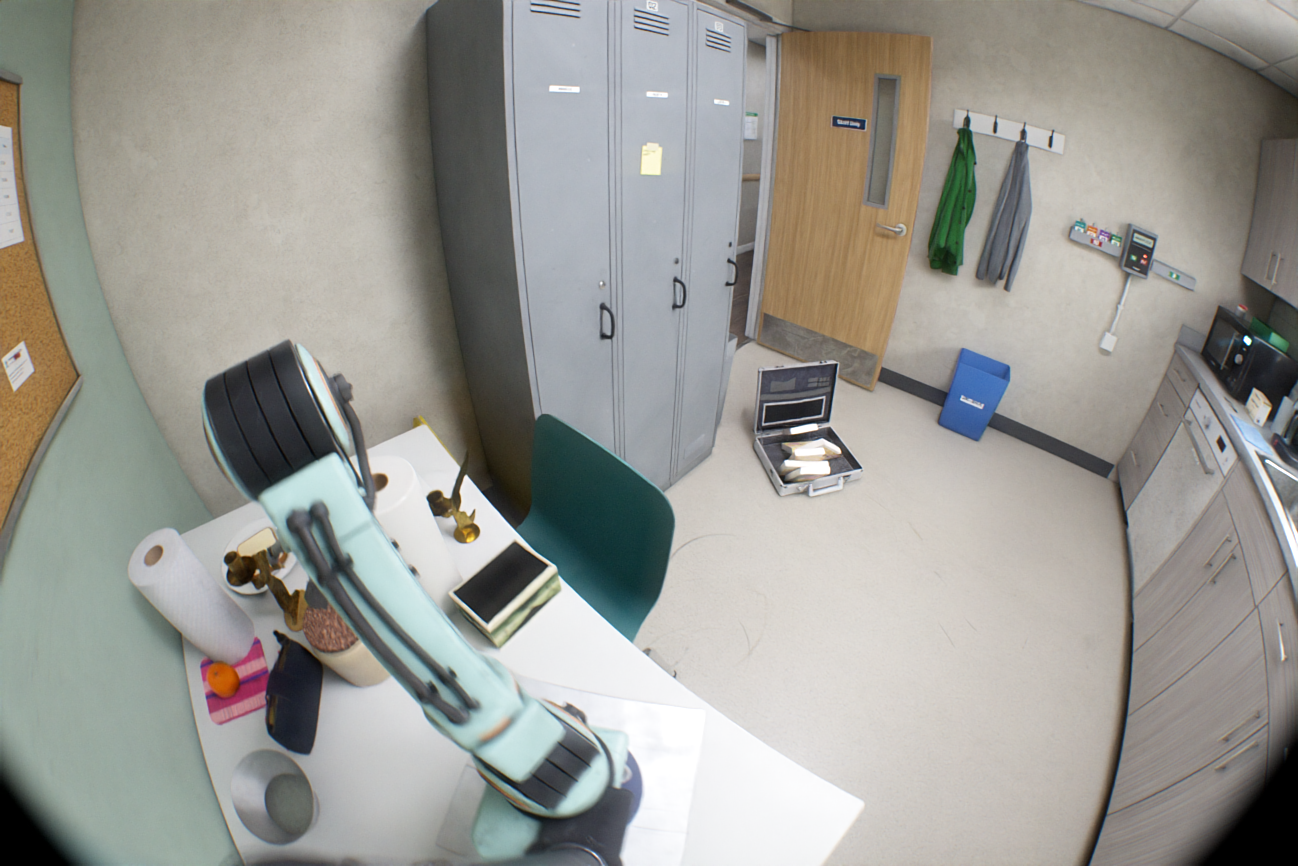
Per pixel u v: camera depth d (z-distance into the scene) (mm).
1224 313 746
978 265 1854
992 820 419
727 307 1651
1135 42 798
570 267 1048
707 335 1610
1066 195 1415
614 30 882
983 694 818
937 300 2139
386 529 468
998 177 1666
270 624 492
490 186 912
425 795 320
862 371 2453
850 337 2454
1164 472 932
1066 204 1430
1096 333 1464
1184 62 610
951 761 657
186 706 276
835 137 2113
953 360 2159
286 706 321
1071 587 1041
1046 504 1471
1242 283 672
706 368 1686
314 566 147
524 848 197
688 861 268
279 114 757
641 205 1148
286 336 956
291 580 586
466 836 273
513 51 740
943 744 717
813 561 1447
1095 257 1381
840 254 2341
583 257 1067
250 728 312
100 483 352
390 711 423
